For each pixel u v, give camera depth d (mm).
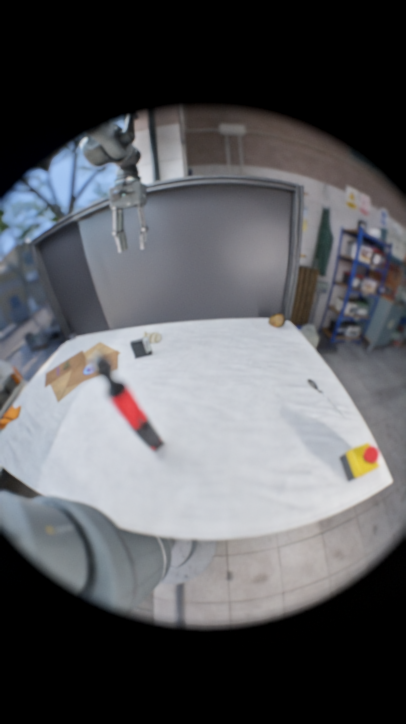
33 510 92
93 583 69
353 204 841
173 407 446
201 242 603
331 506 200
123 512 231
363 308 1495
